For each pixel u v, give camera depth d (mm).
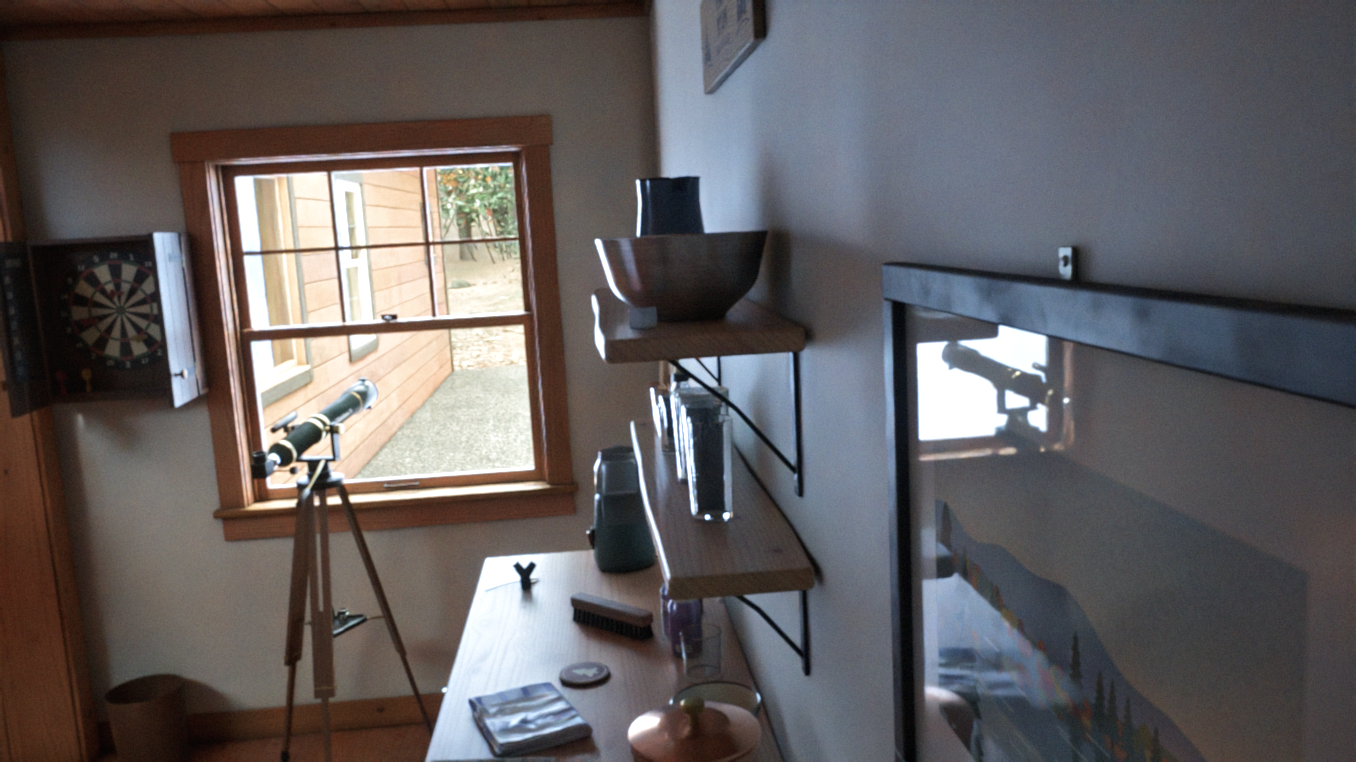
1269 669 416
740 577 1316
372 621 3919
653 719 1498
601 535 2714
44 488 3619
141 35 3552
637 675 2089
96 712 3878
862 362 1058
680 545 1444
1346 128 369
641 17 3697
